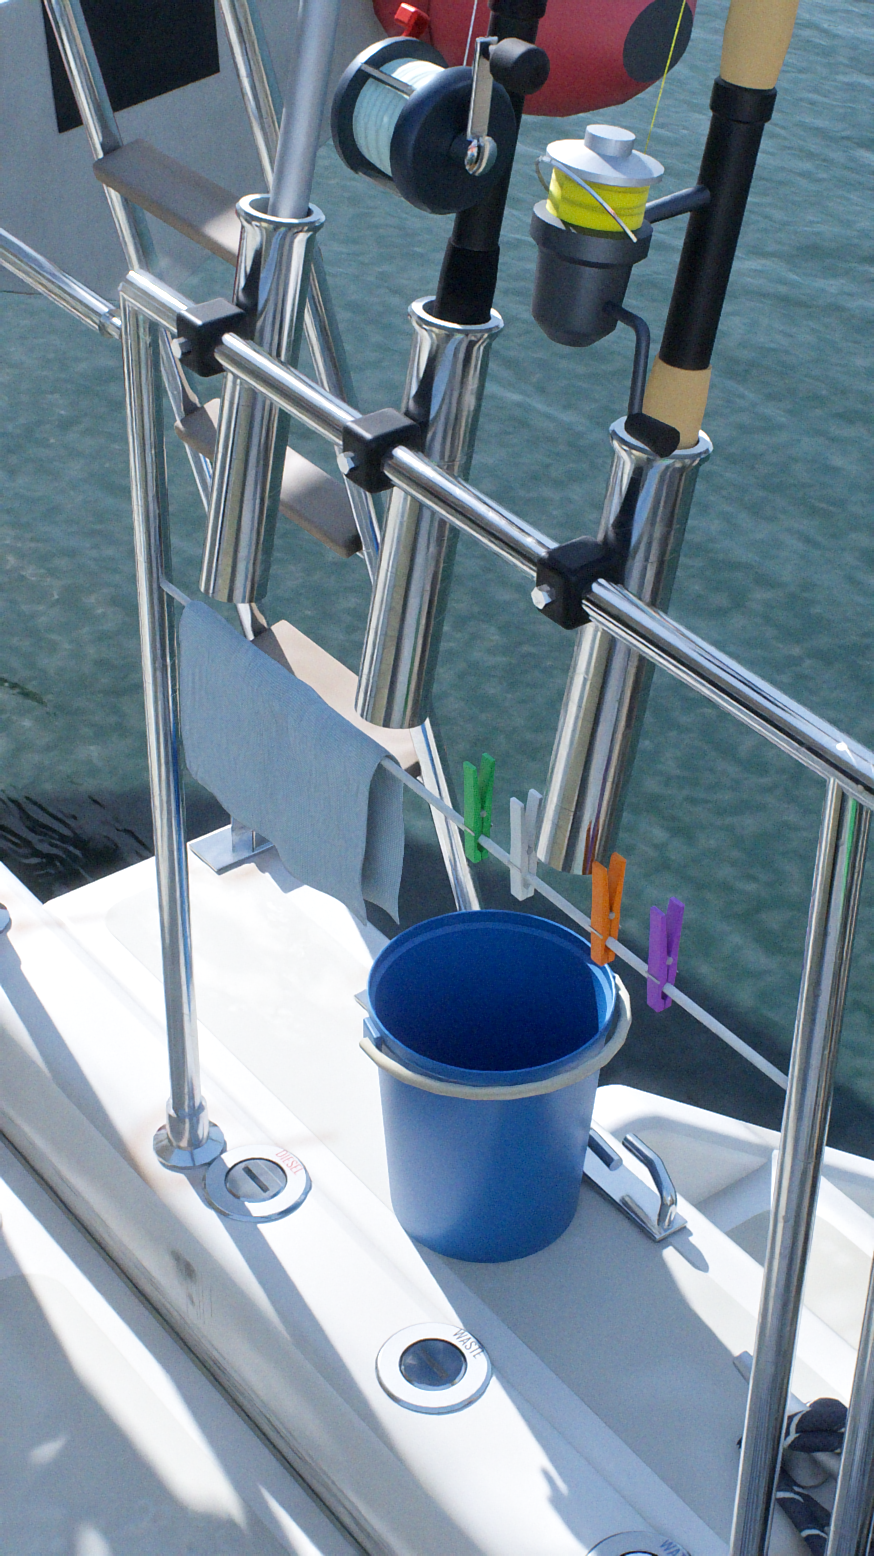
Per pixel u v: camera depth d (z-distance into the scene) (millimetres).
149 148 1957
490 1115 1904
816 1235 2426
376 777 1655
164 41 3491
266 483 1664
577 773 1440
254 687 1705
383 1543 1943
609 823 1459
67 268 3624
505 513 1412
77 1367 2118
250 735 1735
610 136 1225
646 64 3527
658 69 3547
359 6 3669
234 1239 2033
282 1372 1989
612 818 1459
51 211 3548
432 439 1491
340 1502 1985
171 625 1813
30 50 3372
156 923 2350
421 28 1414
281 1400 2012
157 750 1870
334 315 1829
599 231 1231
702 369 1335
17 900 2376
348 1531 1988
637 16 3461
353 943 2331
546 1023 2057
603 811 1452
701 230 1298
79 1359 2125
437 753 2122
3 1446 2051
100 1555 1968
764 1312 1458
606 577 1360
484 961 2044
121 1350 2135
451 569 1548
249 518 1672
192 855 2434
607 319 1261
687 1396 1908
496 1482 1843
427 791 1588
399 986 2013
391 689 1573
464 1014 2069
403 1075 1886
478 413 1498
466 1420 1888
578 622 1369
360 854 1662
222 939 2332
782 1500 1816
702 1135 2418
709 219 1294
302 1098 2164
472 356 1469
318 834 1703
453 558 1545
